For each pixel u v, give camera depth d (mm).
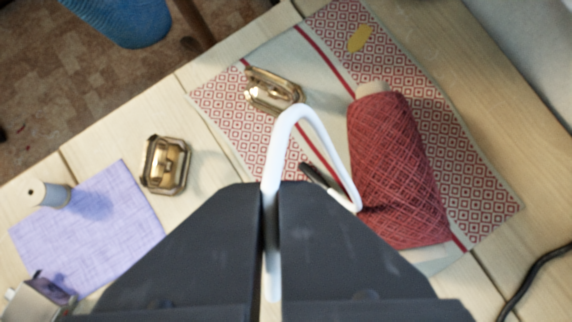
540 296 361
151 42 397
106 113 1211
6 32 1275
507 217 371
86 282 395
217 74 414
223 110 407
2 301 401
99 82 1226
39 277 395
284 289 83
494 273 366
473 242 370
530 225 369
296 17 415
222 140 404
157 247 100
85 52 1243
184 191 400
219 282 86
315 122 190
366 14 408
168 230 396
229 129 404
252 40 416
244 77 410
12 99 1242
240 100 407
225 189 132
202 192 399
